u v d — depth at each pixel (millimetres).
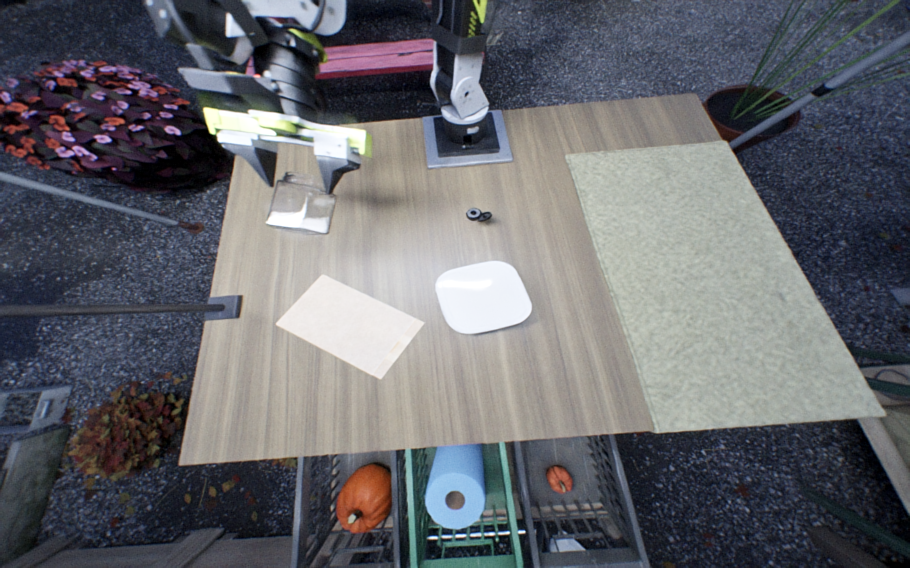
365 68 1319
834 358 380
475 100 410
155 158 1147
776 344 390
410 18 2007
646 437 1077
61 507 1077
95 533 1044
